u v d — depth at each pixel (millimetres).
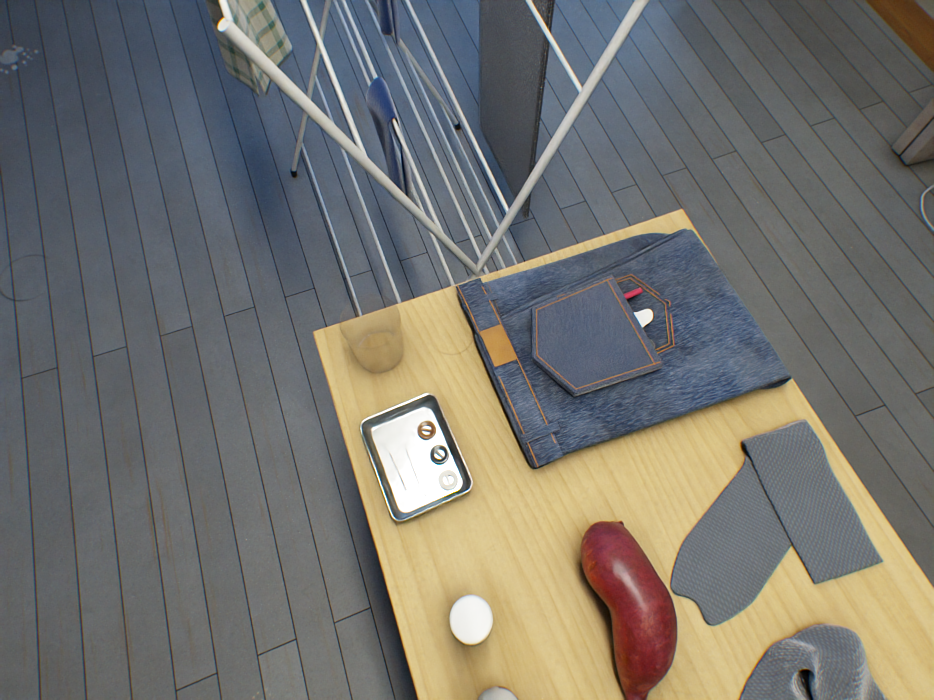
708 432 766
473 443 761
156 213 1897
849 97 2064
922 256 1811
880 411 1620
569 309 791
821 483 733
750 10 2239
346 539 1494
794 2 2251
